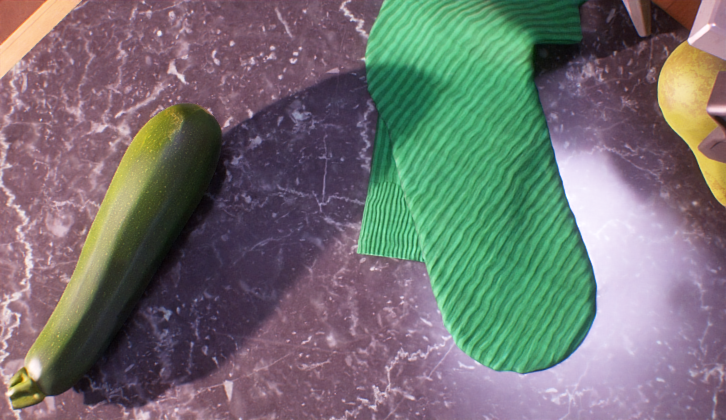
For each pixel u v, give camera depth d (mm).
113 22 1018
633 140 945
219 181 977
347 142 972
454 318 927
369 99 977
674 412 897
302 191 967
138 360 953
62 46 1019
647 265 923
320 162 971
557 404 908
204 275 962
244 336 947
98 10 1022
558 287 923
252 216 968
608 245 930
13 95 1014
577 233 930
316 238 958
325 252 954
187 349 950
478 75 961
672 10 967
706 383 899
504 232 932
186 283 962
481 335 921
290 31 998
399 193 953
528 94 954
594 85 958
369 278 946
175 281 963
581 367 912
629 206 934
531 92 955
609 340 914
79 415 949
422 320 934
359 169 966
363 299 943
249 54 998
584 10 972
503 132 949
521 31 931
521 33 931
